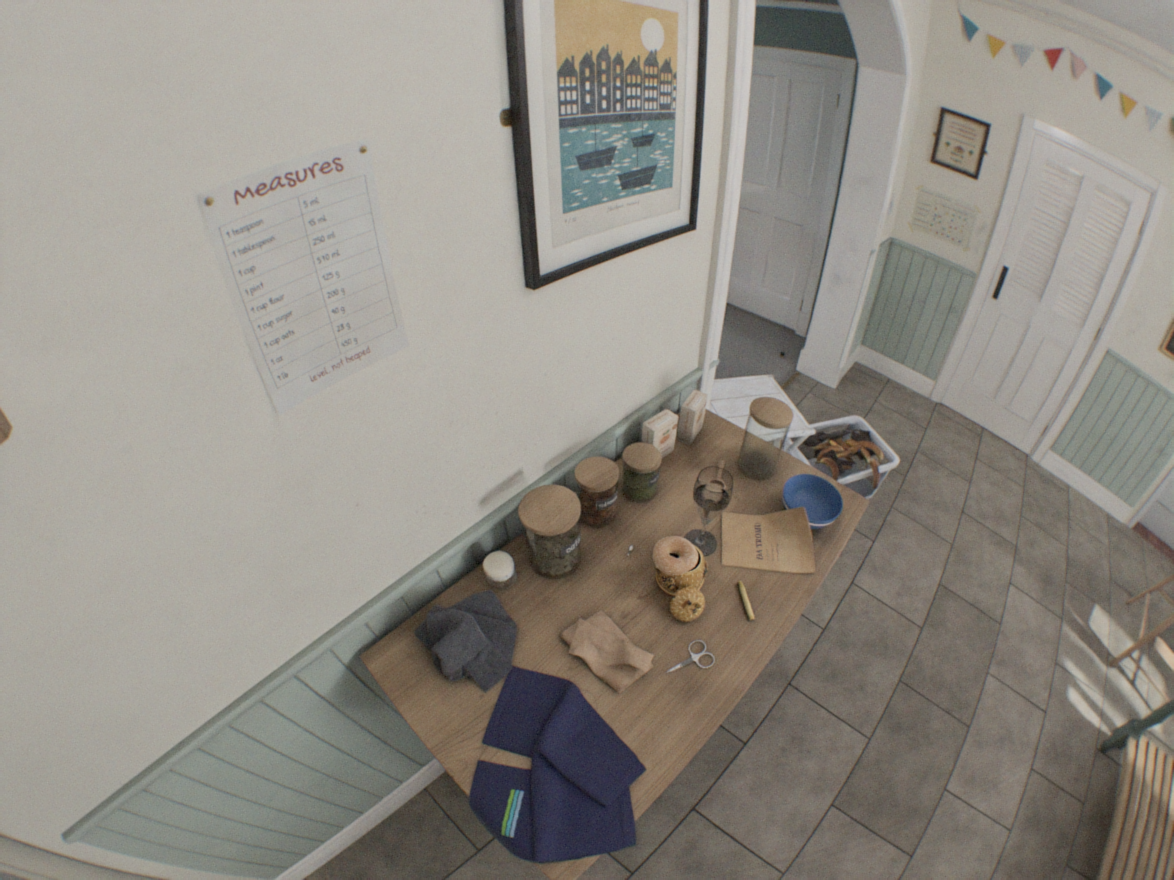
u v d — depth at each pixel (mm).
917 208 2346
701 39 673
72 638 378
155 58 214
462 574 1004
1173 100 684
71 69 150
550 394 944
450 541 933
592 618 911
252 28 267
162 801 565
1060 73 1161
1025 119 1493
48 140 173
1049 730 1296
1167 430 1583
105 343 324
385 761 1139
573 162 672
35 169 177
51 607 344
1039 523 2119
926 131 2003
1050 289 1937
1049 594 1779
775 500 1122
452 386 751
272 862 931
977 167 1895
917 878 1036
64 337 281
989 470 2446
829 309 2733
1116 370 1774
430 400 731
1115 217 1381
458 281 656
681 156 838
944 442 2634
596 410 1091
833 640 1771
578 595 953
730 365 3187
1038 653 1568
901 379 3074
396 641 871
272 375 508
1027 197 1766
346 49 354
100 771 442
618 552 1027
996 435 2693
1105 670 1404
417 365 679
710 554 1017
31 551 308
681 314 1155
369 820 1221
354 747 996
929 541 2094
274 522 606
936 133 1954
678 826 1310
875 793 1303
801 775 1396
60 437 313
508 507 998
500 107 537
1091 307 1774
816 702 1592
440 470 822
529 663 848
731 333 3509
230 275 409
